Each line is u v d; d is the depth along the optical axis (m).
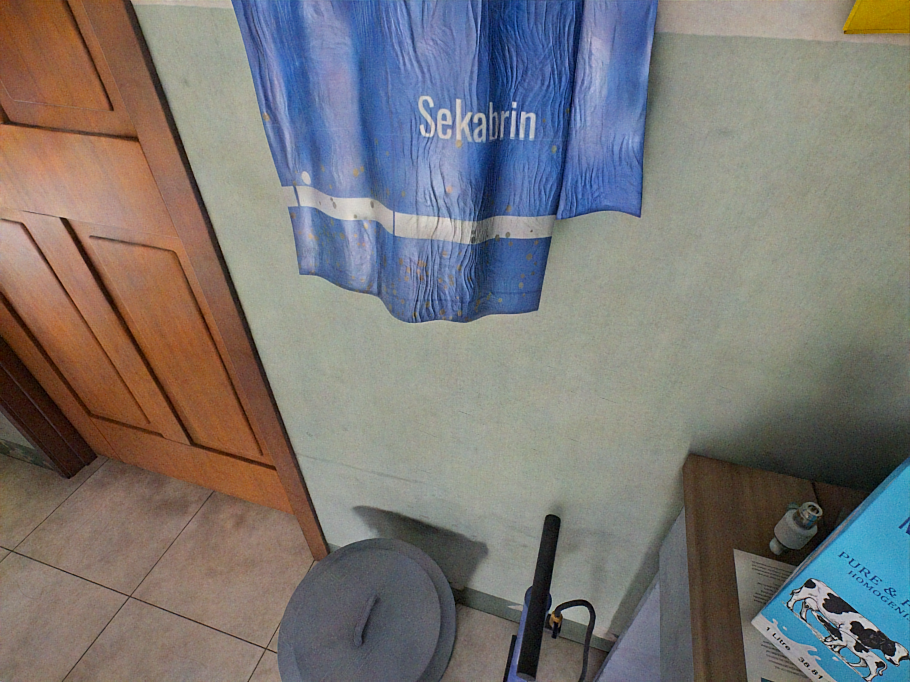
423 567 0.897
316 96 0.394
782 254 0.456
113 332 1.052
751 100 0.389
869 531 0.304
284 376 0.820
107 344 1.092
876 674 0.334
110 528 1.354
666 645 0.539
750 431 0.600
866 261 0.439
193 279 0.879
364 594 0.854
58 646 1.130
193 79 0.523
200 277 0.706
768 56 0.369
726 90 0.390
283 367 0.805
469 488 0.869
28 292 1.060
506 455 0.776
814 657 0.372
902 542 0.292
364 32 0.347
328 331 0.715
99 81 0.668
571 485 0.775
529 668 0.616
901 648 0.312
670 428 0.636
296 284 0.673
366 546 0.929
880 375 0.503
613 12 0.325
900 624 0.306
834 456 0.586
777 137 0.399
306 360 0.775
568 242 0.513
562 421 0.688
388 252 0.423
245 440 1.193
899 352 0.482
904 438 0.542
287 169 0.455
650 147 0.432
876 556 0.303
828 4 0.341
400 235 0.407
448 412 0.751
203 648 1.130
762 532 0.480
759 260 0.466
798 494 0.514
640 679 0.937
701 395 0.587
